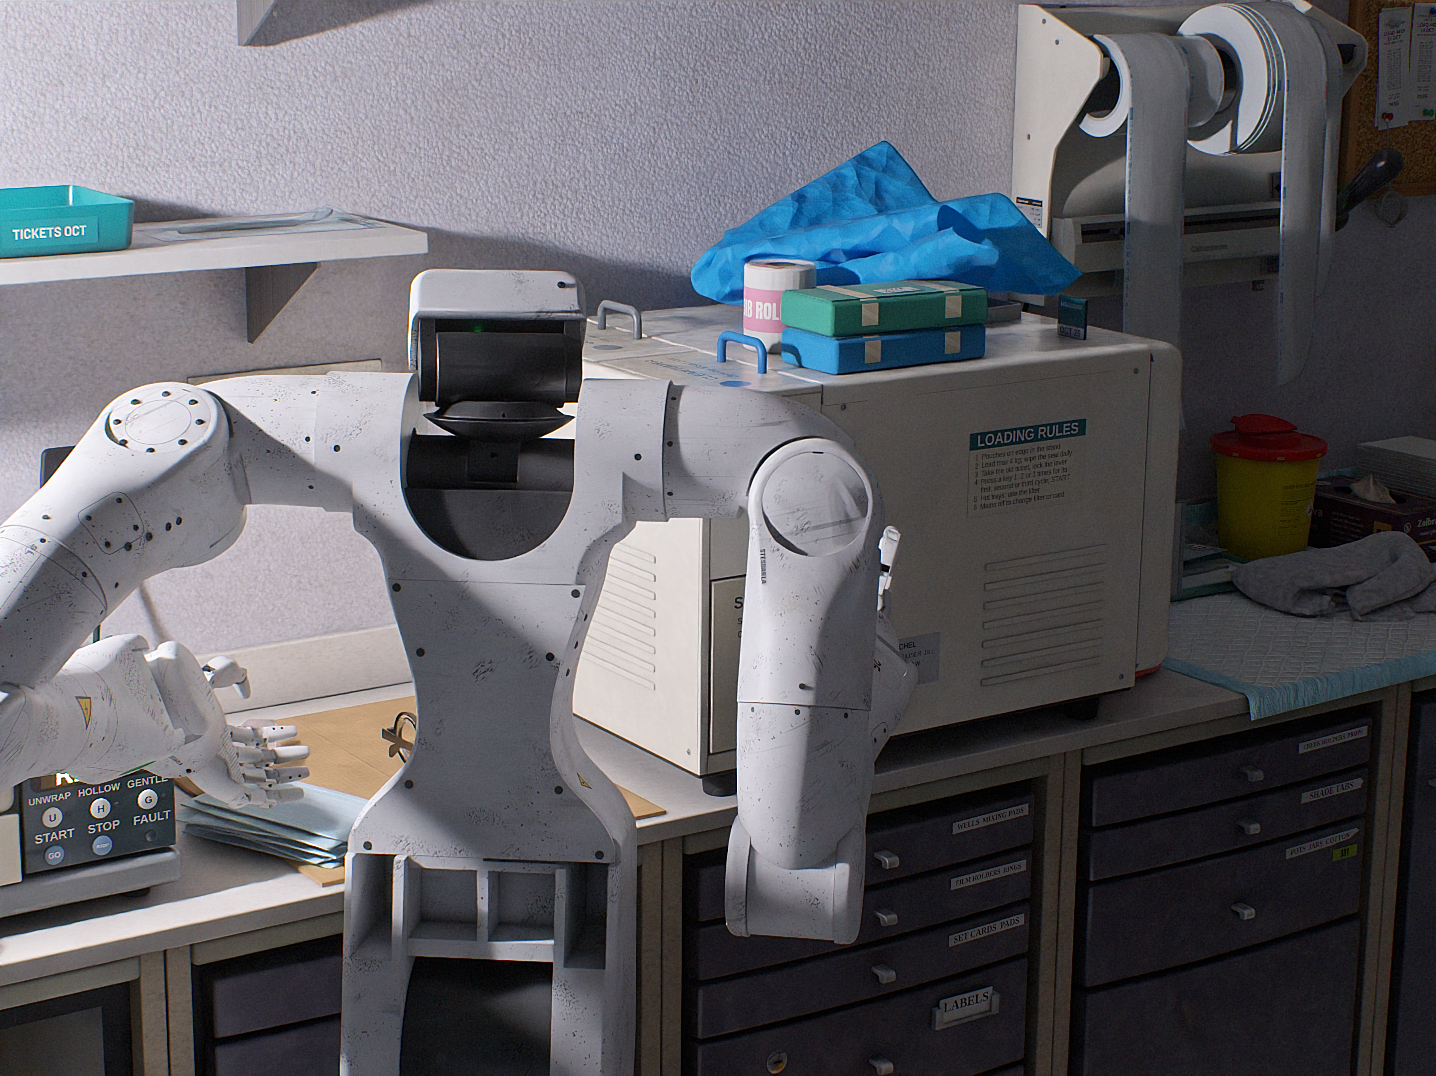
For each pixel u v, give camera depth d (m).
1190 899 2.982
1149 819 2.935
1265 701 2.969
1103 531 2.795
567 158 2.966
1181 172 3.220
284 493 1.948
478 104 2.891
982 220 2.853
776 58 3.091
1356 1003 3.206
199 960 2.318
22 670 1.785
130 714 2.018
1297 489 3.482
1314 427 3.707
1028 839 2.836
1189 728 2.933
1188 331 3.538
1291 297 3.313
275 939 2.355
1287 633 3.198
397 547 1.927
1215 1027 3.041
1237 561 3.480
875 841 2.708
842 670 1.867
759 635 1.880
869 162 2.957
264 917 2.336
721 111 3.065
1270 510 3.484
